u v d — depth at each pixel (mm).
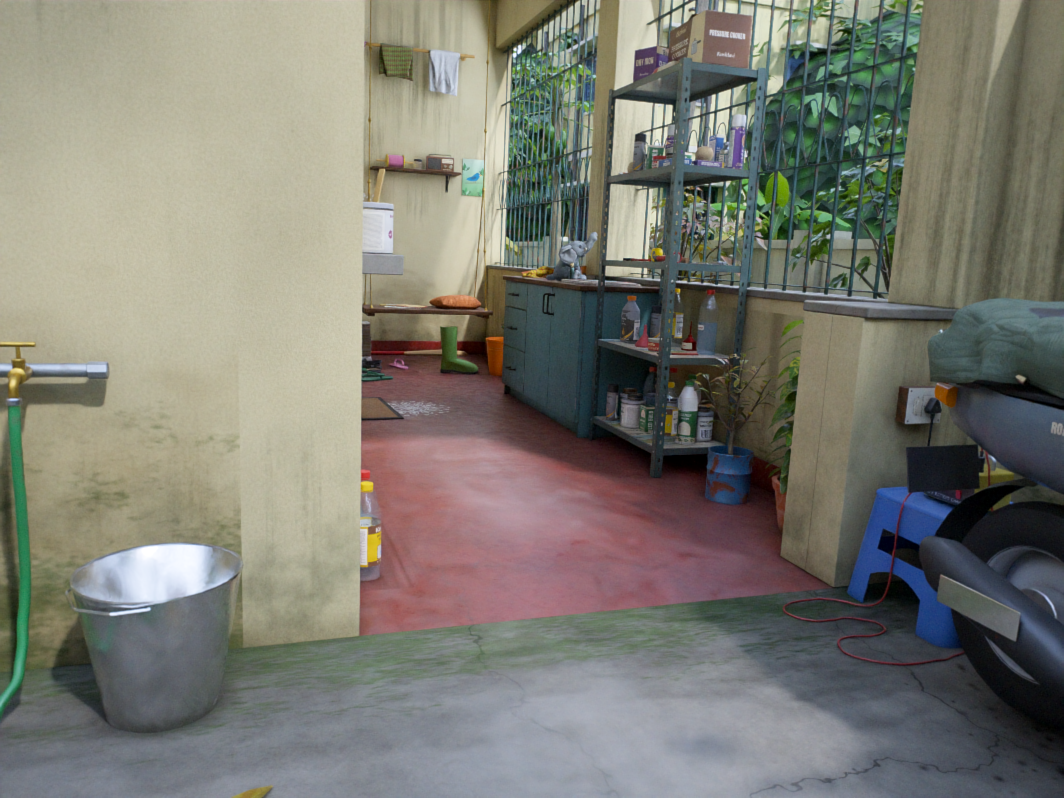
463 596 2127
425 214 6891
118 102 1545
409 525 2657
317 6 1622
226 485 1731
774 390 3212
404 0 6539
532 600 2121
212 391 1689
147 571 1645
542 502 2970
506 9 6515
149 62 1549
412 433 3997
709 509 2976
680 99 3120
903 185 2427
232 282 1663
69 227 1556
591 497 3060
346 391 1775
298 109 1645
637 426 3745
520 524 2717
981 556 1692
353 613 1870
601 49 4508
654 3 4342
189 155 1598
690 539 2644
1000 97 2160
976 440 1608
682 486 3266
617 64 4339
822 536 2335
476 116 6878
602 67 4499
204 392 1684
